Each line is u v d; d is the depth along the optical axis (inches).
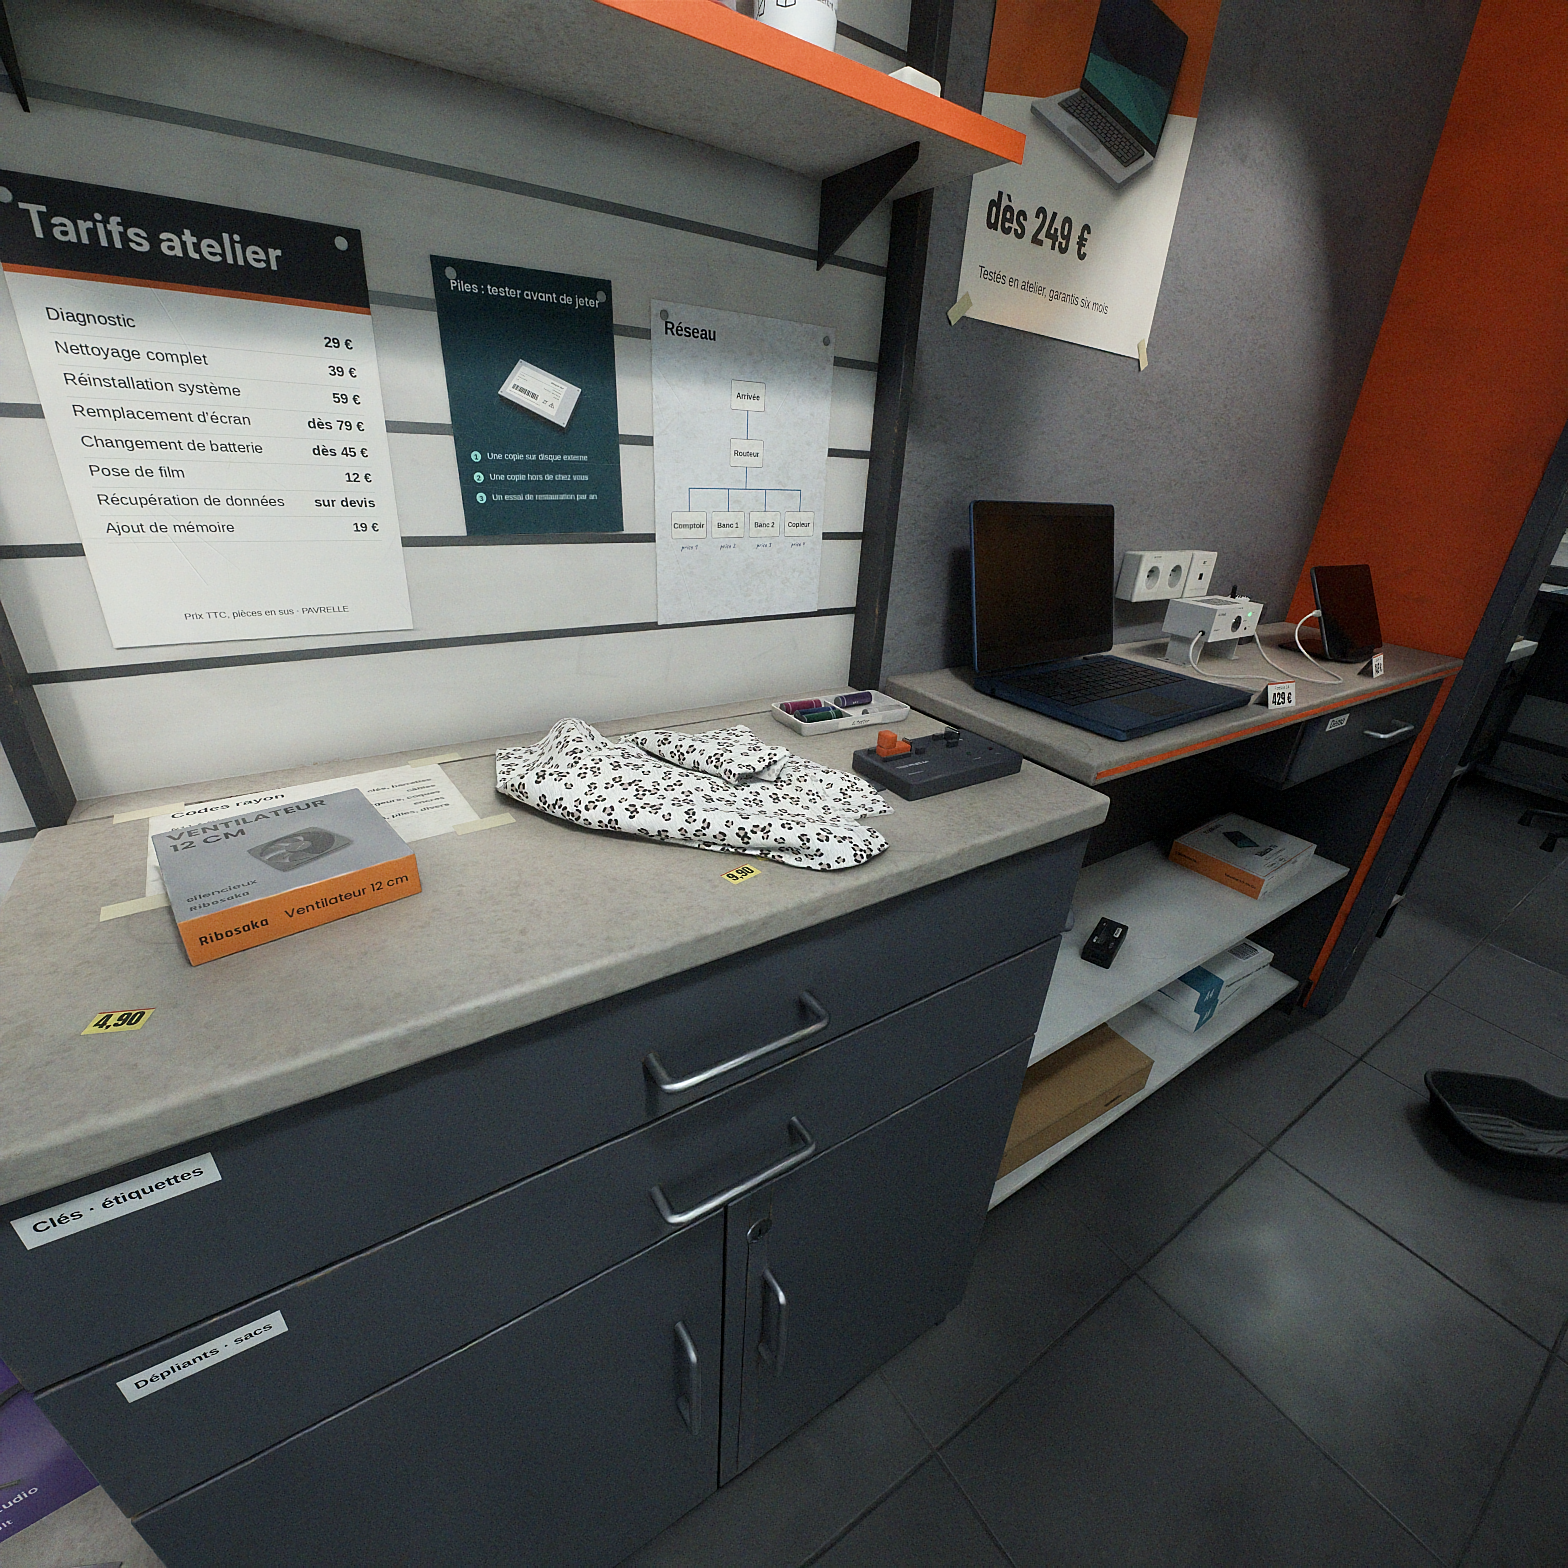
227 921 15.83
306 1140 14.82
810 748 29.61
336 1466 18.87
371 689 25.61
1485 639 54.20
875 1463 36.48
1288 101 40.91
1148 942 51.24
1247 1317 43.90
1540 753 125.87
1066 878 28.34
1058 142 33.49
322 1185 15.42
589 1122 19.12
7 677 19.00
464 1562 23.92
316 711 24.91
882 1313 35.20
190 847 17.87
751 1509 34.54
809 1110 24.66
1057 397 39.85
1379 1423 38.90
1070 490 43.31
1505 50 47.05
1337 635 50.24
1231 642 48.82
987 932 26.60
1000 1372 40.60
